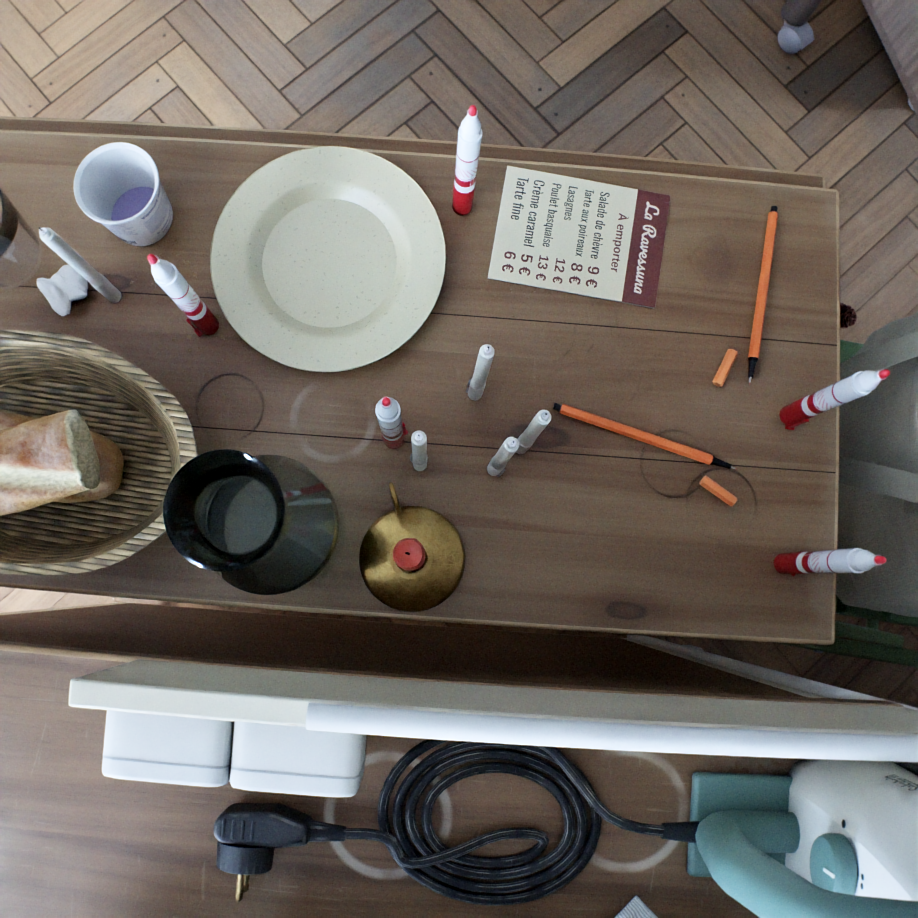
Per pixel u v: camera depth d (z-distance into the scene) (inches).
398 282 27.89
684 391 27.99
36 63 59.84
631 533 27.41
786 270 28.55
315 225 28.23
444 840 22.04
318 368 27.15
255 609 55.59
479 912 21.83
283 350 27.25
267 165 27.92
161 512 25.06
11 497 23.50
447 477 27.52
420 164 28.75
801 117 60.37
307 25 60.50
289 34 60.40
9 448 23.32
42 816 21.90
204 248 28.27
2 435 23.63
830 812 19.69
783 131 60.21
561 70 60.43
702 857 19.98
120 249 28.22
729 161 59.85
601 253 28.41
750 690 27.34
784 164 59.91
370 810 22.10
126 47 60.09
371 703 18.07
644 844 22.11
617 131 59.95
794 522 27.55
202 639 32.10
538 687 22.62
